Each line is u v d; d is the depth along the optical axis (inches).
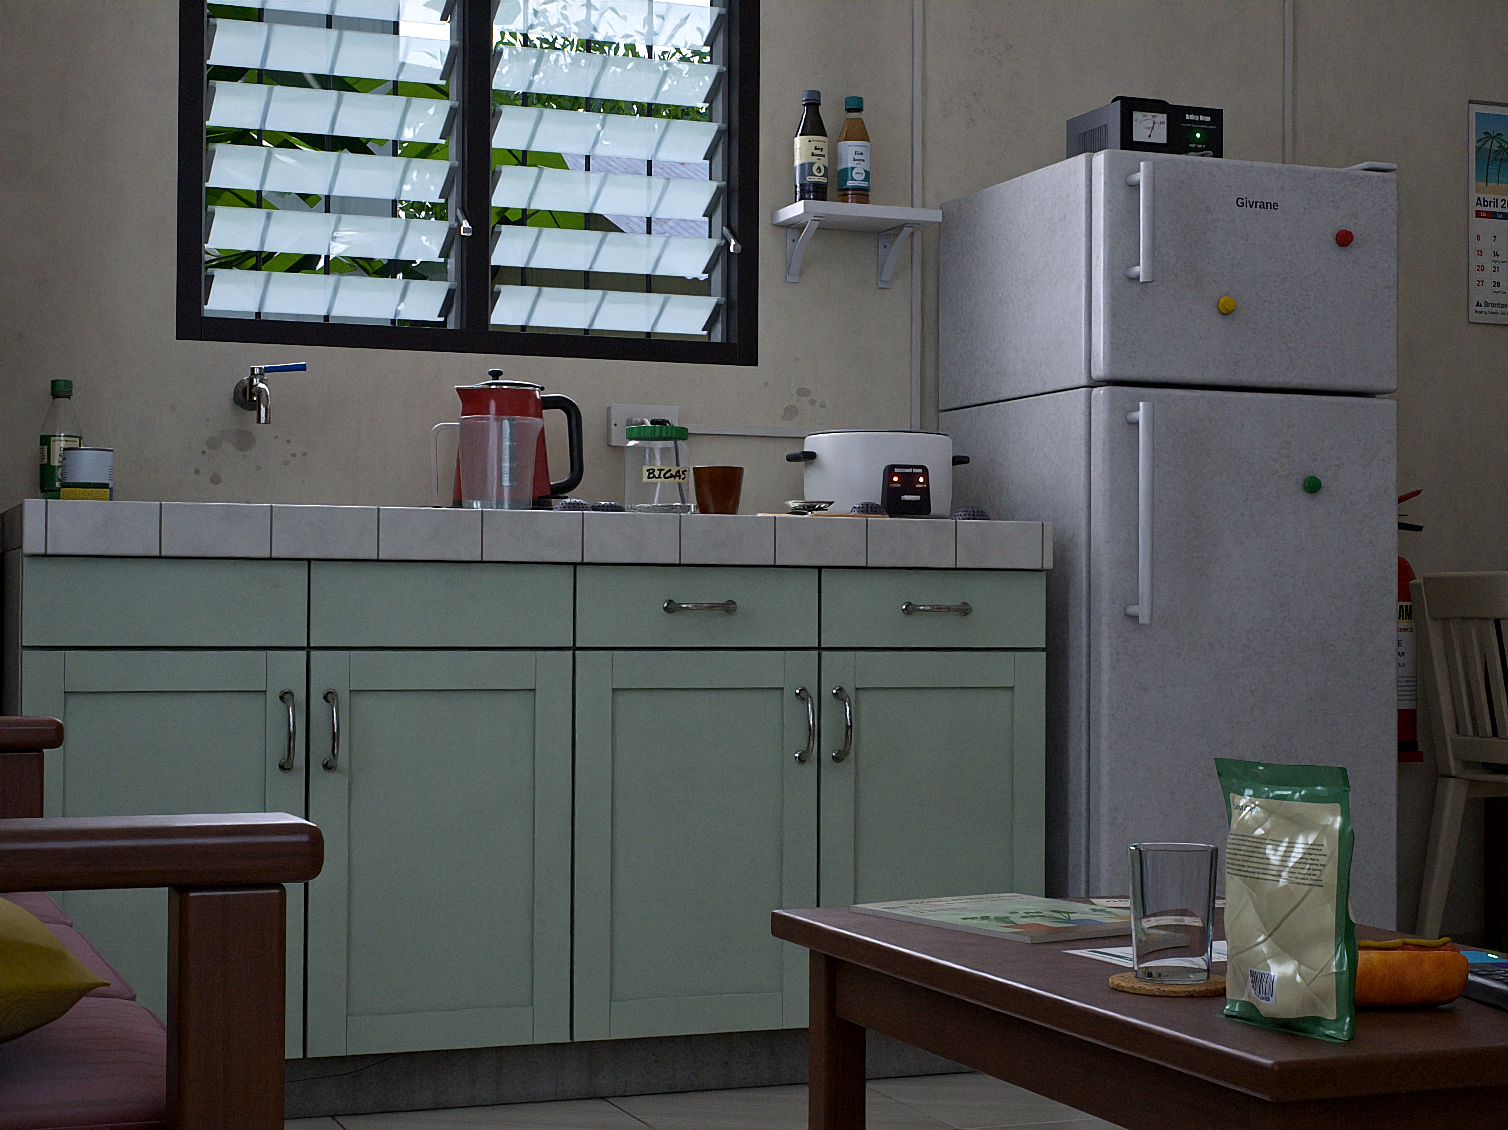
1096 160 151.24
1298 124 185.23
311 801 135.03
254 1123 54.21
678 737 143.23
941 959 82.74
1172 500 151.55
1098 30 179.06
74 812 130.72
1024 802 151.09
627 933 141.92
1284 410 154.61
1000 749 150.89
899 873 148.28
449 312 164.36
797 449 169.92
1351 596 156.24
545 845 139.87
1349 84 186.96
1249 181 153.90
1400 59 188.70
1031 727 151.34
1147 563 148.12
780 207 169.71
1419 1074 65.48
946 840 149.46
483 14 162.97
